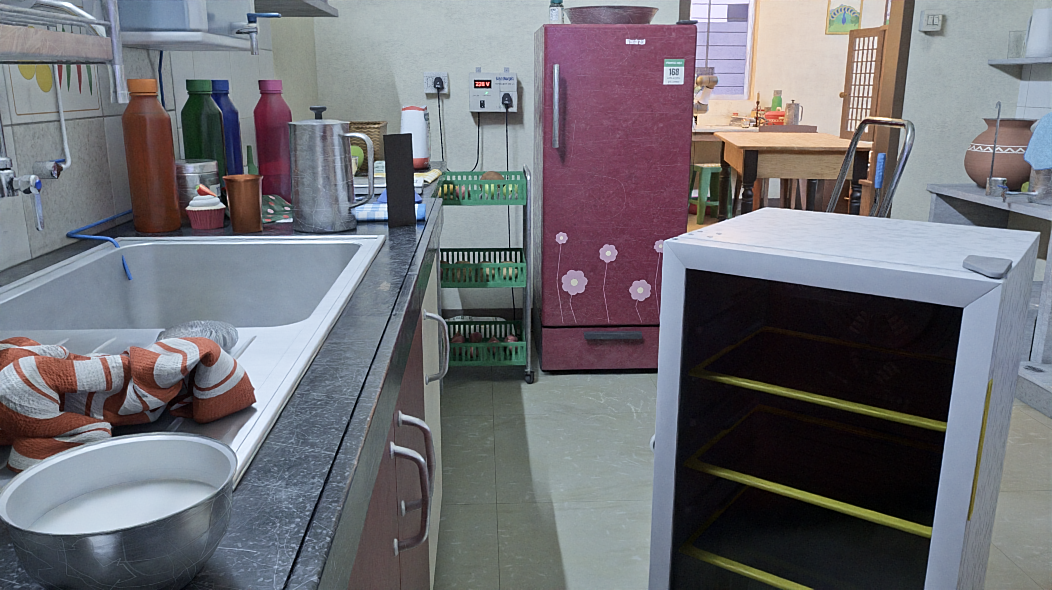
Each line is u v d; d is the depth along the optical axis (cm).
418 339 139.7
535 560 195.8
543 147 294.9
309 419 66.0
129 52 160.3
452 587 185.3
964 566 120.2
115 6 89.0
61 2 103.0
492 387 306.5
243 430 63.2
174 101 183.8
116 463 48.2
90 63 88.5
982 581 152.6
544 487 231.0
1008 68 361.2
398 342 87.8
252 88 246.1
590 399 295.1
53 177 126.2
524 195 290.2
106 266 127.3
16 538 39.6
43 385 56.9
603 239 303.7
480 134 356.6
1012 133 337.2
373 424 67.3
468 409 285.9
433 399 178.8
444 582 187.1
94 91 145.5
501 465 244.2
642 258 306.2
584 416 280.1
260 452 60.1
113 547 38.8
